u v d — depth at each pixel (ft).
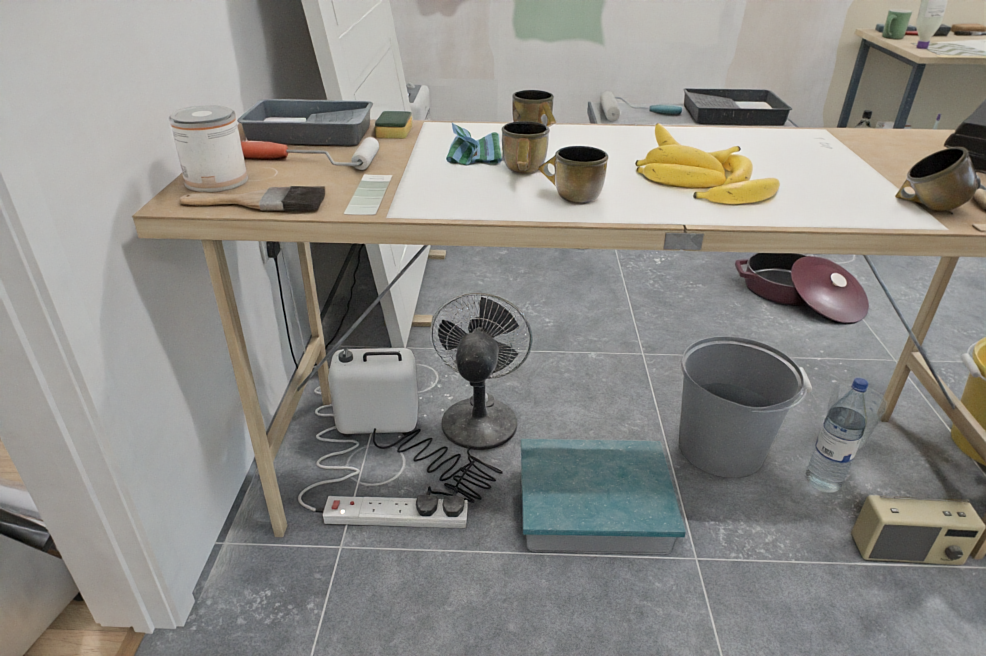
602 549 5.088
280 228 3.649
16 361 3.282
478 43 9.657
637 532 4.867
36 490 3.830
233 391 5.384
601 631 4.529
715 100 8.918
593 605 4.692
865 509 5.005
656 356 7.174
